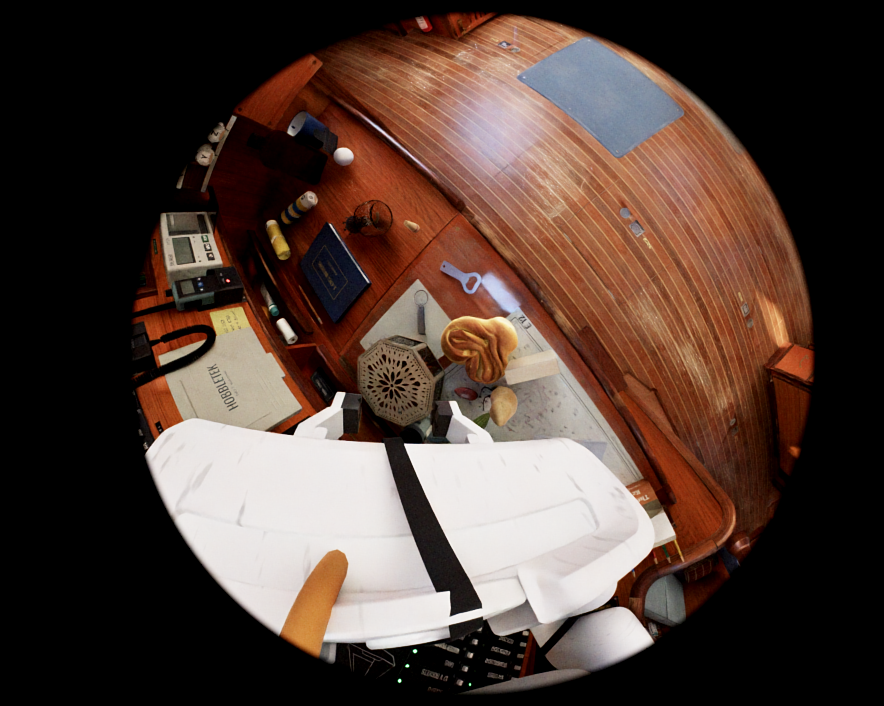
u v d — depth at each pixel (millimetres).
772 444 919
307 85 278
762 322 814
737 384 958
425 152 1082
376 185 412
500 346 399
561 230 1063
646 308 1041
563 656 148
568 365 422
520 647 290
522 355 439
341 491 56
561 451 104
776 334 785
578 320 1156
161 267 211
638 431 393
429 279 444
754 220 675
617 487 80
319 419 88
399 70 907
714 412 1048
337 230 463
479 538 57
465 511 63
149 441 124
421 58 850
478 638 271
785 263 650
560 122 864
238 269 367
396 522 53
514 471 85
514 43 709
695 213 812
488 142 993
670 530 286
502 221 1111
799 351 622
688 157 717
